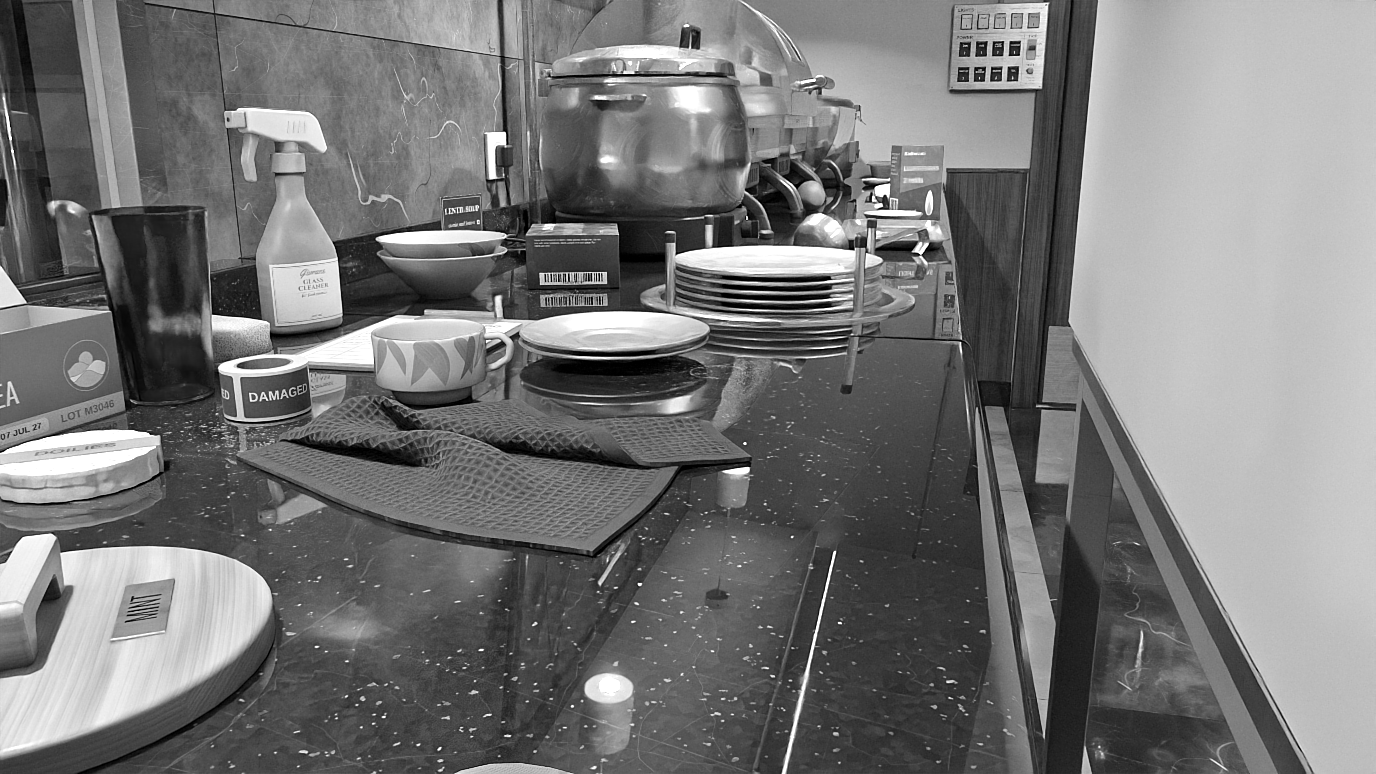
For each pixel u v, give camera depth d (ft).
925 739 1.192
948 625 1.461
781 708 1.255
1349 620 1.119
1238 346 1.608
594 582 1.599
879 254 5.521
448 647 1.403
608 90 4.991
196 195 3.769
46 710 1.154
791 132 7.928
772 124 6.180
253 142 3.285
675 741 1.189
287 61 4.253
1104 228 3.105
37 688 1.192
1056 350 13.135
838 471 2.104
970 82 12.376
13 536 1.782
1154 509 2.245
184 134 3.691
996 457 11.294
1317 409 1.254
